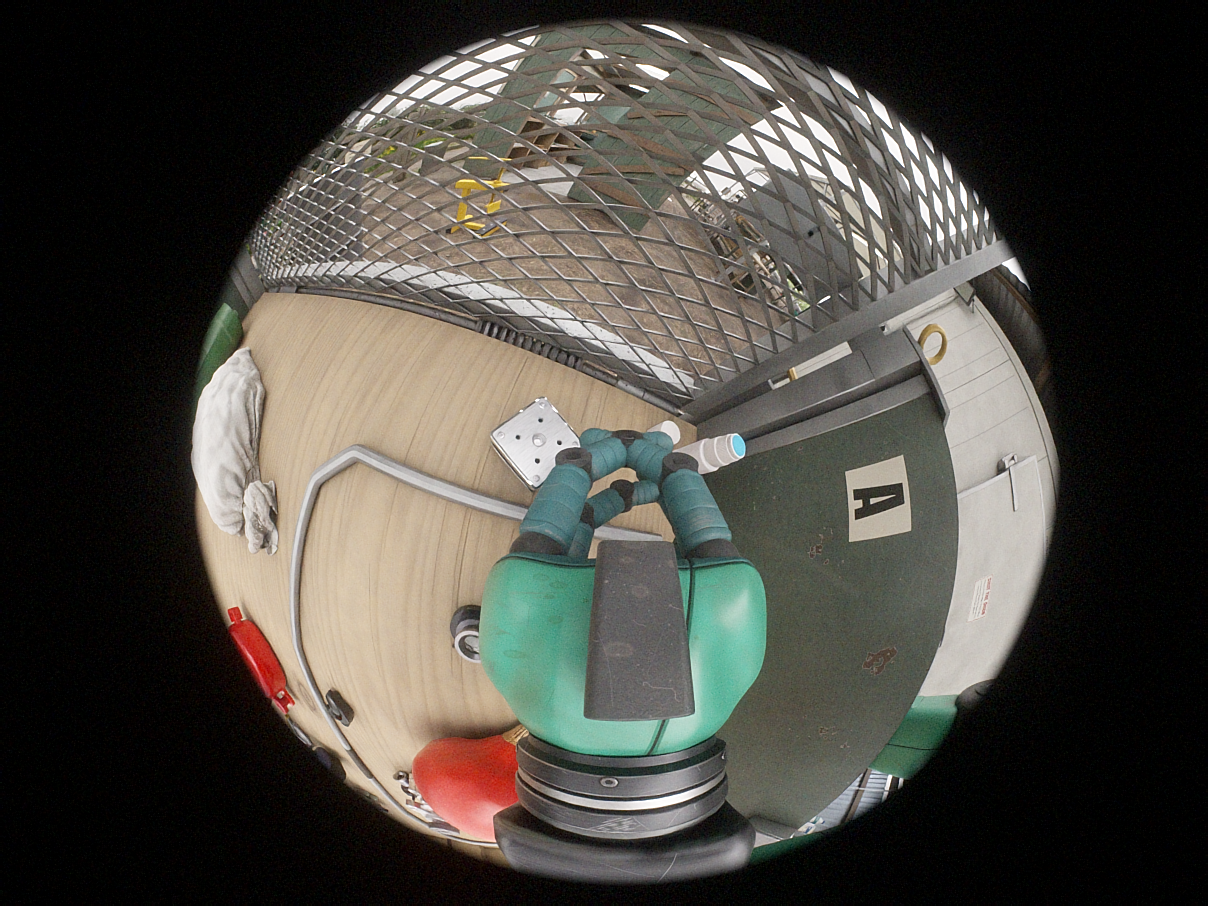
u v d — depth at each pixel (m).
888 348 0.102
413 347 0.164
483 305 0.183
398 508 0.134
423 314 0.179
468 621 0.126
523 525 0.072
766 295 3.710
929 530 0.055
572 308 0.967
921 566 0.051
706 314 1.638
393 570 0.115
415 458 0.152
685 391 0.290
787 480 0.202
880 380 0.116
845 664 0.068
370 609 0.084
